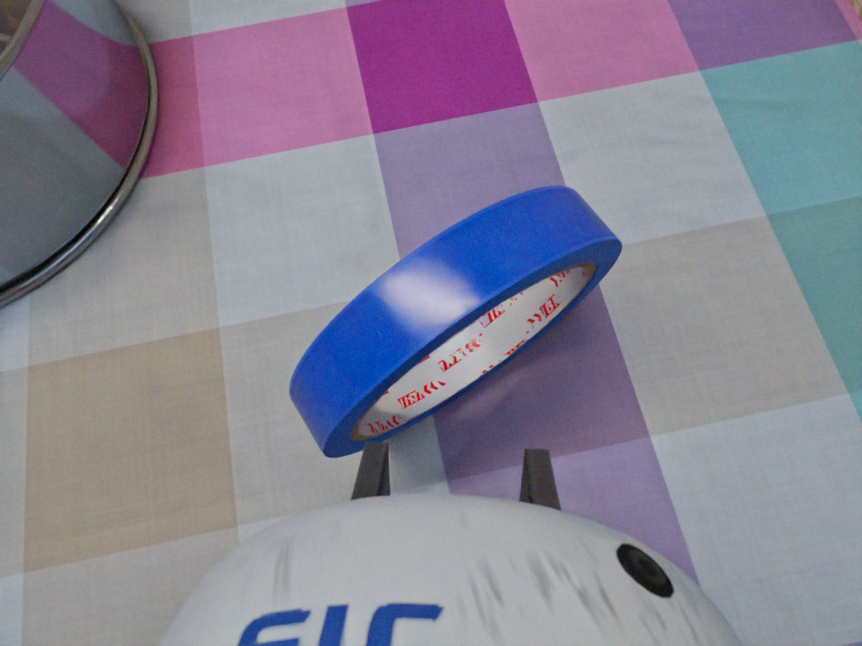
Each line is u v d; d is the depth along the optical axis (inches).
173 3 10.33
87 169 8.11
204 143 9.31
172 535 7.35
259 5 10.25
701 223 8.56
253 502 7.45
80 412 7.92
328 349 4.60
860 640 6.72
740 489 7.31
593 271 5.90
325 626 1.99
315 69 9.74
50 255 8.42
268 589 2.25
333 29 10.01
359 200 8.88
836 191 8.66
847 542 7.07
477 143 9.15
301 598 2.14
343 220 8.77
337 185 8.98
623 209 8.68
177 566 7.23
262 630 2.05
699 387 7.76
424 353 4.39
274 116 9.45
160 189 9.06
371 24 10.02
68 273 8.62
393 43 9.87
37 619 7.08
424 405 7.20
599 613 2.06
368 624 1.97
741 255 8.37
